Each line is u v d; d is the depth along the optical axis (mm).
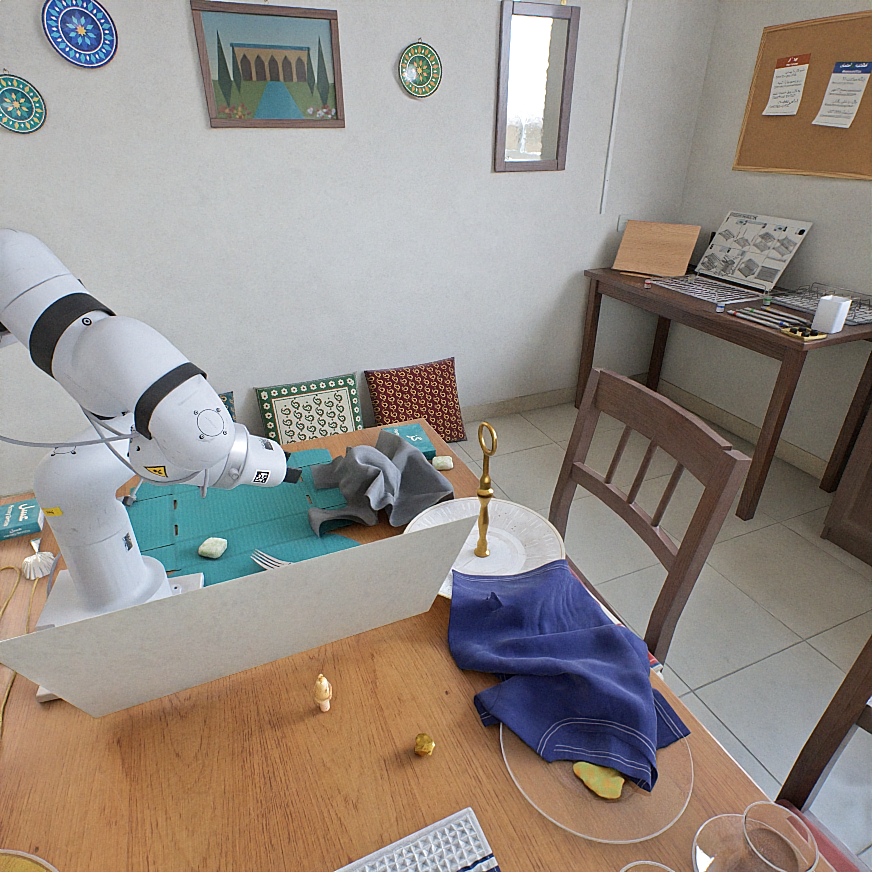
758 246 2489
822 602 1876
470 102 2312
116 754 644
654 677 735
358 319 2529
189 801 599
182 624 527
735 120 2584
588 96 2500
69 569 695
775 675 1626
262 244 2234
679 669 1643
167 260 2127
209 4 1836
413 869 542
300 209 2234
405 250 2476
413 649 774
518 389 3065
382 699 706
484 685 724
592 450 2755
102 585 701
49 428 2219
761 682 1606
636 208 2857
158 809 592
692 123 2771
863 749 1433
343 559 539
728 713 1521
